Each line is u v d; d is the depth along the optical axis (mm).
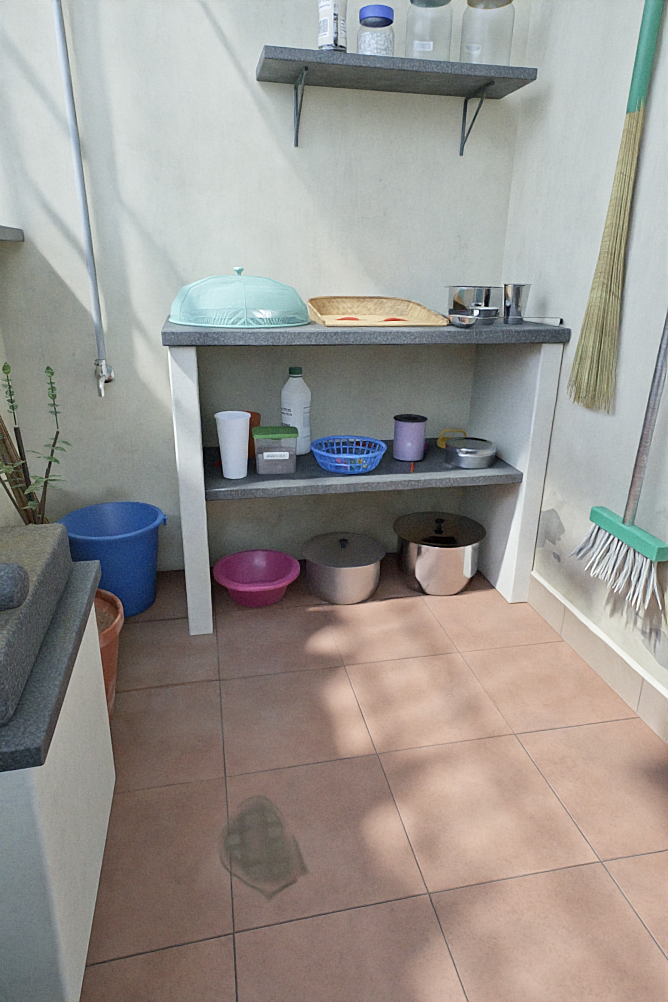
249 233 1721
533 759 1271
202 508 1542
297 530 2056
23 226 1607
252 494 1567
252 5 1554
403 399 1979
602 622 1516
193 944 924
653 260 1284
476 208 1827
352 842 1083
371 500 2076
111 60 1532
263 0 1555
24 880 728
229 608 1792
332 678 1500
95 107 1556
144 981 879
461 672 1532
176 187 1648
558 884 1021
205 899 986
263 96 1621
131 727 1335
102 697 1103
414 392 1978
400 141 1724
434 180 1777
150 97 1572
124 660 1554
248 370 1846
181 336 1376
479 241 1861
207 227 1694
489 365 1880
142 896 990
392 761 1256
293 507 2025
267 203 1705
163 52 1547
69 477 1843
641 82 1253
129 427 1829
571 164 1539
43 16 1480
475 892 1004
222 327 1431
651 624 1350
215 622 1723
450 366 1974
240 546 2033
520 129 1763
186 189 1654
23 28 1479
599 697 1457
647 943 941
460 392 2012
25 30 1481
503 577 1870
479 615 1781
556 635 1694
